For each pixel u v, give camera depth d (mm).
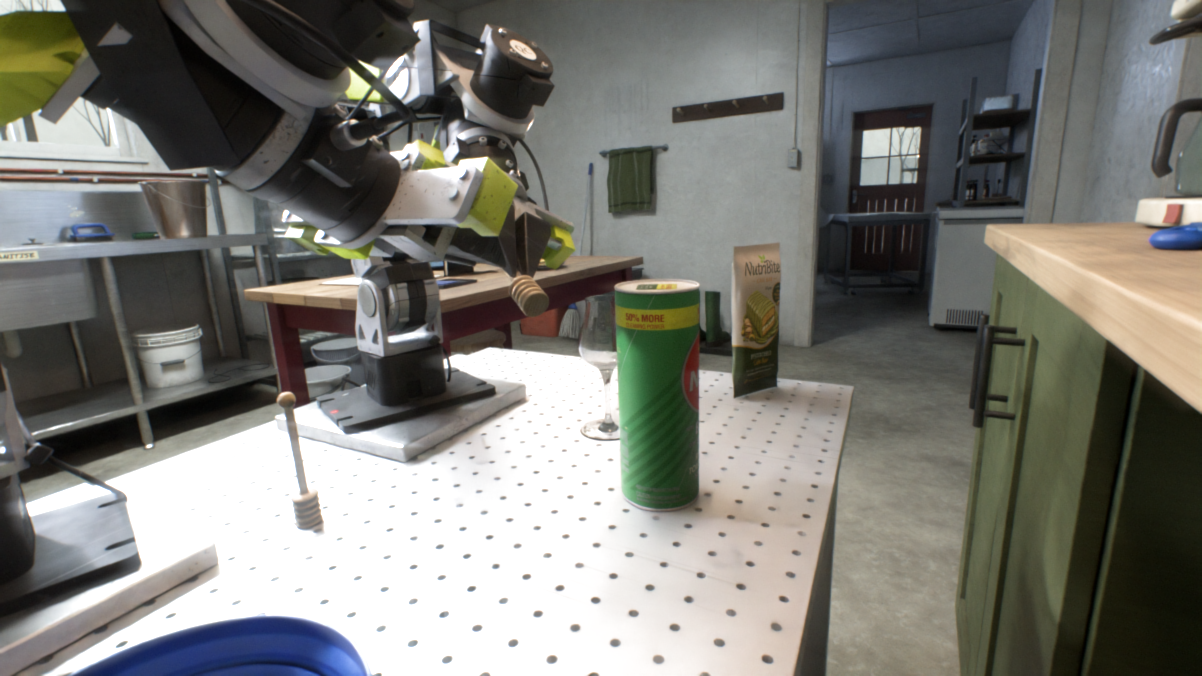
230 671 281
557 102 4199
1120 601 421
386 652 304
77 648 316
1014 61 5618
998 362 931
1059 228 832
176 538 390
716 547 385
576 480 488
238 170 231
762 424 595
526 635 312
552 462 525
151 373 2547
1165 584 404
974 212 3626
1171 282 330
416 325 620
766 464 504
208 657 284
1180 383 240
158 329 2695
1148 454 394
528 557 382
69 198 2537
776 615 320
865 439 2199
